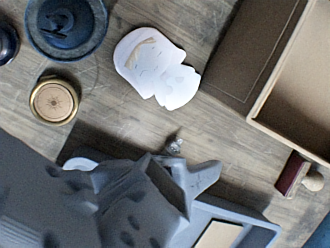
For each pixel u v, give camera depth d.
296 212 0.361
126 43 0.252
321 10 0.290
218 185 0.319
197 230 0.324
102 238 0.062
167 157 0.153
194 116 0.292
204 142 0.301
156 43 0.257
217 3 0.270
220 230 0.324
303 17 0.171
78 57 0.205
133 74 0.259
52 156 0.274
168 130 0.290
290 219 0.362
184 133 0.294
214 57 0.275
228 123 0.302
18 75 0.251
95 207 0.057
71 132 0.272
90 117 0.272
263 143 0.318
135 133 0.284
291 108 0.310
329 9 0.292
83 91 0.265
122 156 0.287
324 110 0.322
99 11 0.200
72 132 0.272
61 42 0.194
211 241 0.326
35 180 0.053
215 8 0.271
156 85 0.266
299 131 0.321
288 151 0.329
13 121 0.259
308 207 0.365
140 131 0.285
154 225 0.078
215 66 0.261
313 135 0.327
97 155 0.260
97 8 0.199
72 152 0.276
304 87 0.308
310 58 0.301
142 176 0.092
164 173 0.121
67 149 0.275
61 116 0.250
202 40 0.276
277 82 0.298
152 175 0.100
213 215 0.323
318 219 0.379
